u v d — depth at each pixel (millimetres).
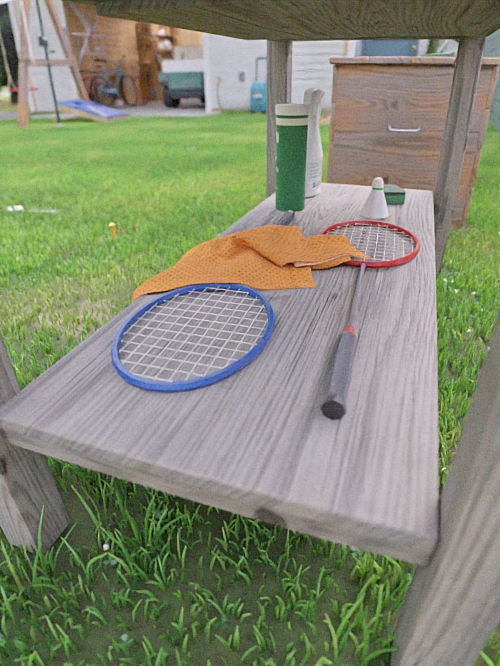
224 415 441
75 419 438
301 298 665
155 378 485
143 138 4342
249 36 856
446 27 682
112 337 575
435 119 1538
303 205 1090
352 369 505
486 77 1424
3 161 3304
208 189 2288
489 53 6417
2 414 445
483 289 1193
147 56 11894
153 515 563
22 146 4105
